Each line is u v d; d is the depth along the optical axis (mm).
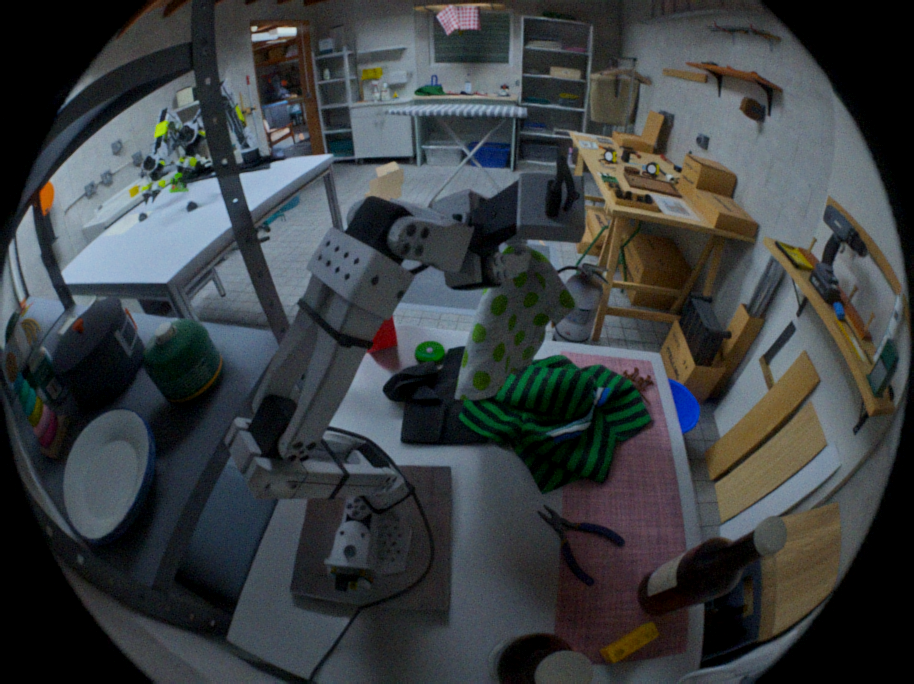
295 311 2077
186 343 378
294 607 306
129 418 343
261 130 3112
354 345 184
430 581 327
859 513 385
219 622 309
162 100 1756
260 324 1995
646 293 1991
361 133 4073
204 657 188
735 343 1278
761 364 1100
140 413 387
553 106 3529
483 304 339
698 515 1103
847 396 596
